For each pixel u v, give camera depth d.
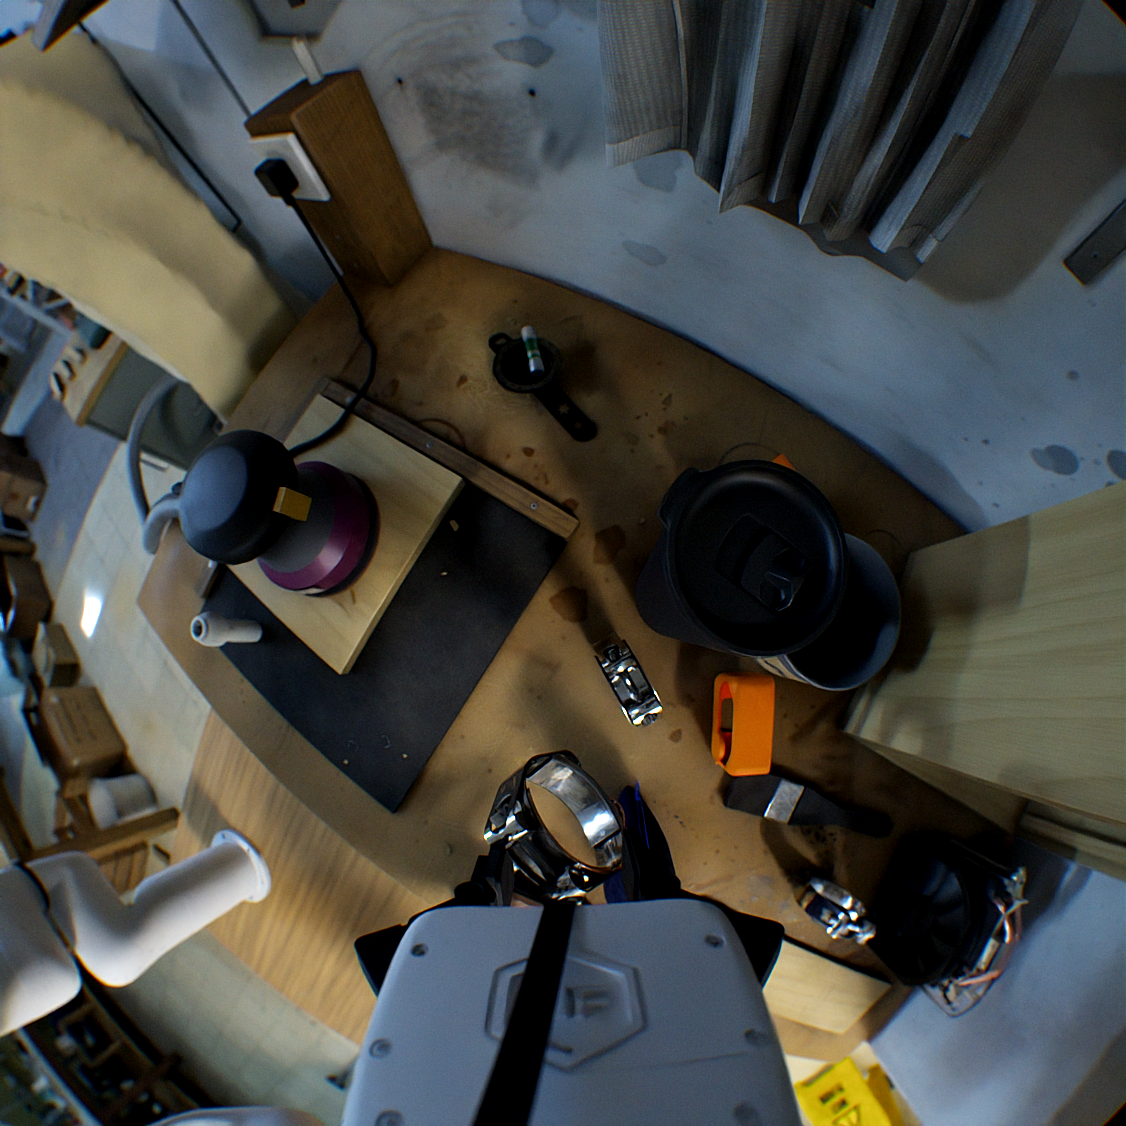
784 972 0.274
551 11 0.138
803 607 0.166
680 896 0.130
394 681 0.365
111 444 1.569
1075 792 0.087
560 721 0.350
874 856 0.294
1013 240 0.115
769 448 0.370
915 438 0.311
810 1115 0.610
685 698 0.343
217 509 0.232
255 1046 0.981
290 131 0.221
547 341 0.390
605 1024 0.062
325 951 0.446
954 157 0.083
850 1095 0.591
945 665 0.227
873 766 0.311
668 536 0.169
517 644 0.364
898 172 0.120
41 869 0.193
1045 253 0.104
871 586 0.285
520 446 0.393
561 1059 0.053
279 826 0.486
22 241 0.160
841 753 0.318
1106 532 0.116
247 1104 0.878
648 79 0.134
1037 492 0.234
